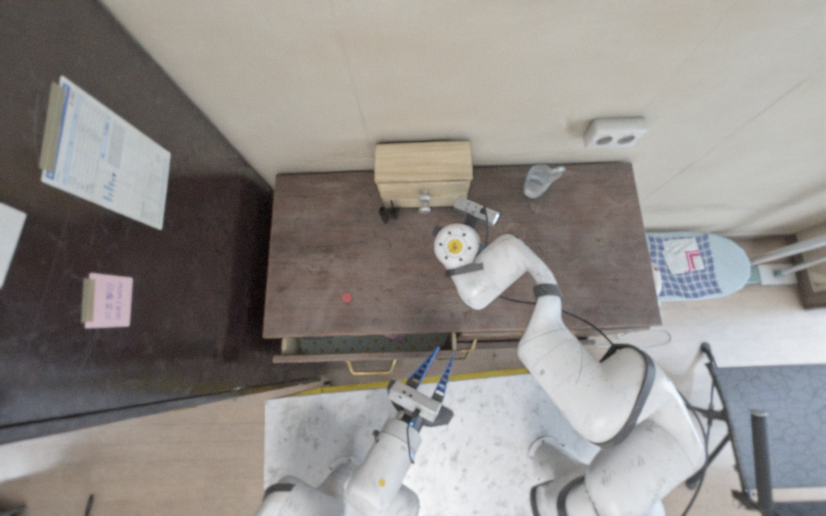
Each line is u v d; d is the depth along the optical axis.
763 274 1.769
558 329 0.540
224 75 0.709
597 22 0.619
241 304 0.944
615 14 0.606
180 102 0.730
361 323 0.954
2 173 0.417
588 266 0.979
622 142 0.912
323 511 0.731
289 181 1.061
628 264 0.979
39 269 0.453
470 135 0.923
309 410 1.061
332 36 0.631
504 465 1.014
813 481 1.118
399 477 0.613
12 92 0.430
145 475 1.622
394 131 0.898
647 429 0.526
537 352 0.530
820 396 1.184
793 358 1.689
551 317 0.549
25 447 1.662
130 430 1.670
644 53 0.686
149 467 1.630
